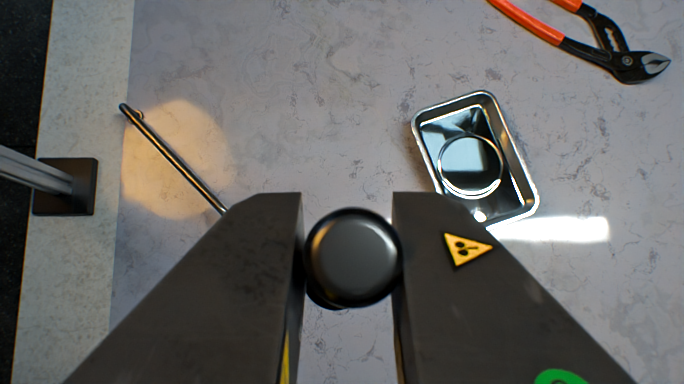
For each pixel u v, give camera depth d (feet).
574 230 1.687
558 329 0.258
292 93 1.769
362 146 1.735
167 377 0.237
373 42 1.806
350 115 1.755
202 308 0.274
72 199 1.658
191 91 1.768
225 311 0.271
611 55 1.763
